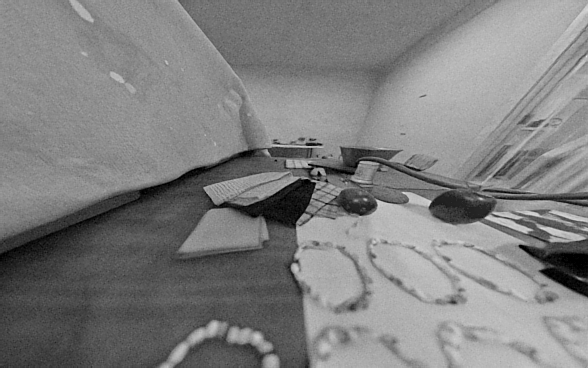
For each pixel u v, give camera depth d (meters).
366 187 0.324
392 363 0.069
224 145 0.492
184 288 0.100
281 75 2.306
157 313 0.086
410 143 1.668
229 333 0.077
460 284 0.105
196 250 0.123
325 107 2.577
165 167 0.232
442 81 1.354
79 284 0.101
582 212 0.241
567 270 0.104
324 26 1.373
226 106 0.502
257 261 0.124
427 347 0.075
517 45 0.916
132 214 0.189
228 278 0.108
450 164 1.252
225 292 0.099
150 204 0.217
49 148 0.129
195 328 0.080
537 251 0.135
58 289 0.097
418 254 0.138
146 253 0.128
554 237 0.169
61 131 0.134
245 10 1.229
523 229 0.183
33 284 0.099
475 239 0.162
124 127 0.177
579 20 0.715
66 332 0.076
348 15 1.242
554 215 0.224
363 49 1.699
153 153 0.211
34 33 0.114
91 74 0.147
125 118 0.177
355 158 0.528
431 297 0.096
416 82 1.631
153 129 0.213
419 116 1.572
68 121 0.137
